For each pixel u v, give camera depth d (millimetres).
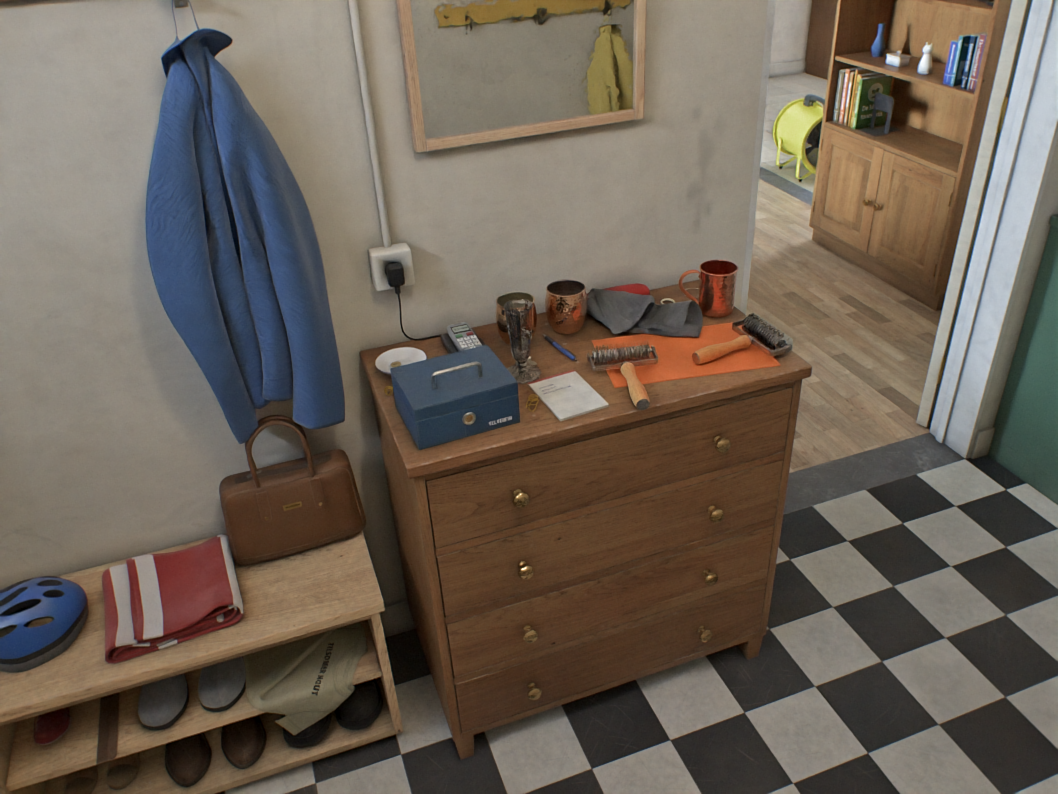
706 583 1949
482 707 1936
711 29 1812
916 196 3673
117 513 1887
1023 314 2611
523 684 1946
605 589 1883
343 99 1626
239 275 1613
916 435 2995
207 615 1737
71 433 1762
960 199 3483
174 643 1720
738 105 1922
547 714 2104
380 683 2133
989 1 3223
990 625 2268
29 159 1493
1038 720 2020
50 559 1885
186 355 1765
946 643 2226
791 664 2195
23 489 1785
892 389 3248
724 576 2005
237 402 1709
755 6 1820
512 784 1950
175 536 1966
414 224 1797
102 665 1686
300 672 1927
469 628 1796
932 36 3764
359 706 2008
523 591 1797
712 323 1922
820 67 7398
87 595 1852
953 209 3497
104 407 1759
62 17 1409
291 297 1643
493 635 1832
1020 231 2463
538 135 1795
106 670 1675
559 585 1827
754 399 1755
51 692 1635
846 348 3522
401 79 1644
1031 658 2171
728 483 1852
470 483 1606
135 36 1458
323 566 1895
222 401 1683
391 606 2286
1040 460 2677
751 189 2045
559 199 1884
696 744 2014
